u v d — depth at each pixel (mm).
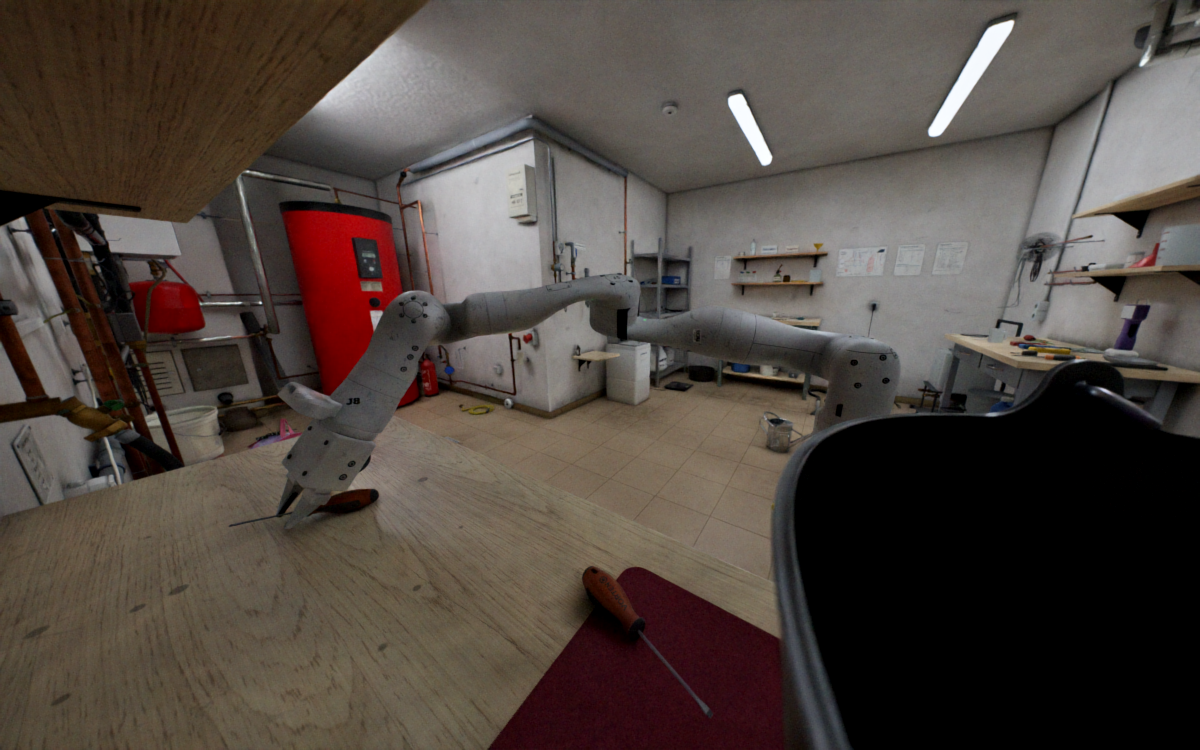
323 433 411
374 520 416
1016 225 2829
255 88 173
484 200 2943
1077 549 167
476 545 376
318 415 372
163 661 258
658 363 3997
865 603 164
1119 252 1836
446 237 3373
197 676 248
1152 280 1620
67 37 138
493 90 2169
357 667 254
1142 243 1704
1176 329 1474
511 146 2604
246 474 521
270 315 2717
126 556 360
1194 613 151
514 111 2422
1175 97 1645
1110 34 1695
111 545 375
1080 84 2106
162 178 311
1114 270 1549
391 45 1772
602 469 2189
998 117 2502
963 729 185
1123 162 1902
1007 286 2929
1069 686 171
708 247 4290
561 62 1904
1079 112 2353
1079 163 2274
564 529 401
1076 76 2025
